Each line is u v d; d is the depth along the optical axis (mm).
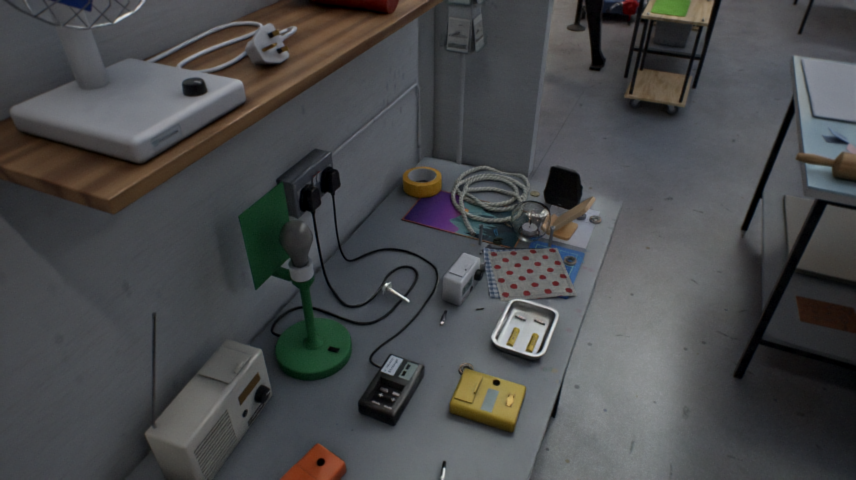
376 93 1480
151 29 823
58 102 635
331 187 1261
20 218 719
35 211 734
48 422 830
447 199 1634
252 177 1111
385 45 1461
